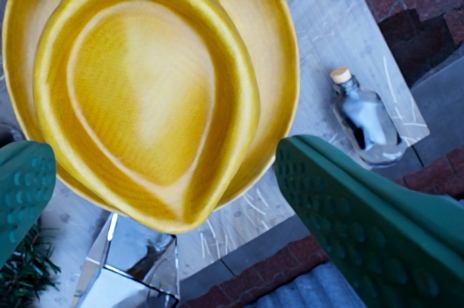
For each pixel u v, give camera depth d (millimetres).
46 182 77
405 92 289
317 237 62
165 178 202
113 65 170
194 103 184
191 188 205
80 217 323
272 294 1462
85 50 177
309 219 65
